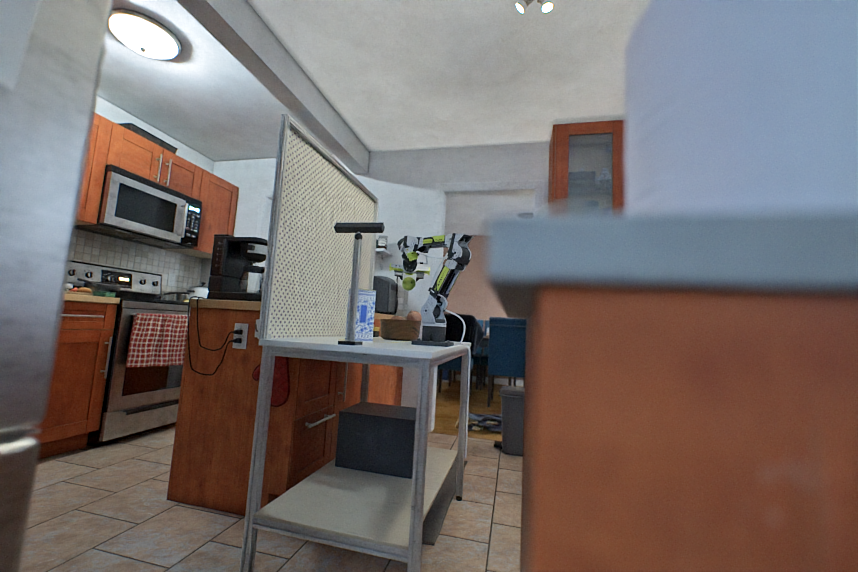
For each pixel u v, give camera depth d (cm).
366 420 159.3
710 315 19.2
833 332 17.9
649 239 19.3
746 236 18.3
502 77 231.4
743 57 24.3
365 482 146.0
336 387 197.3
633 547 18.7
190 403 171.7
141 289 305.0
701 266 18.6
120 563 125.1
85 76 49.2
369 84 245.5
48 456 208.4
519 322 406.3
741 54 24.4
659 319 19.7
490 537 153.5
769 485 17.7
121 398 234.7
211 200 339.6
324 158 162.1
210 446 166.5
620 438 19.4
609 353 20.0
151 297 256.6
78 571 120.2
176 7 192.2
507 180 310.2
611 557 18.9
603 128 265.0
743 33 24.4
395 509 126.1
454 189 319.0
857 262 17.2
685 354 19.2
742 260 18.3
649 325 19.8
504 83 237.0
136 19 197.3
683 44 27.6
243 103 275.8
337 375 198.1
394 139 316.8
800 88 22.2
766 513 17.6
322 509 123.4
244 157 369.9
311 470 175.0
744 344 18.7
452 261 141.0
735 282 18.3
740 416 18.3
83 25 48.8
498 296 31.7
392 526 115.4
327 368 188.6
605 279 19.7
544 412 20.4
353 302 120.8
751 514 17.8
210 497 163.5
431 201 323.7
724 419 18.5
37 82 44.3
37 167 44.5
